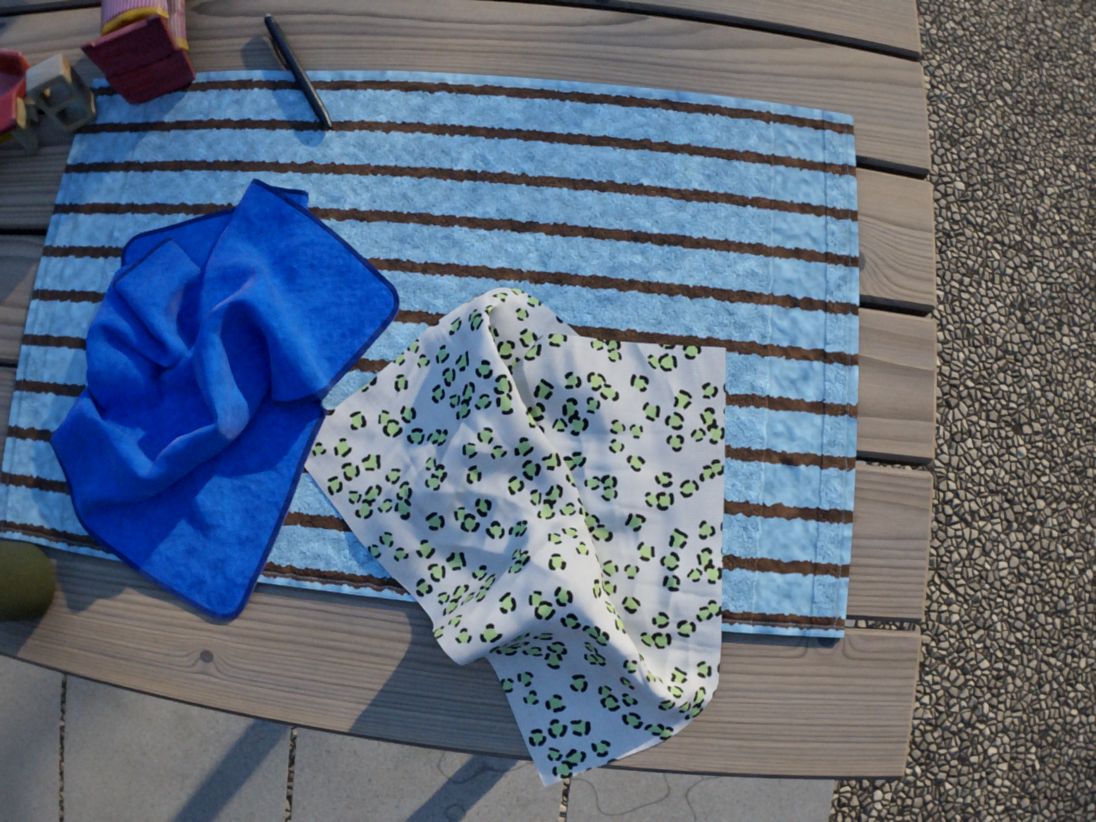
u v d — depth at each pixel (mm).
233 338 549
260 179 613
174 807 1246
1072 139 1463
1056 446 1358
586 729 552
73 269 601
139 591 565
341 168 614
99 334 553
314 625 563
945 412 1367
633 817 1255
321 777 1262
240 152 617
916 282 607
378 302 594
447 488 550
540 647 551
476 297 594
